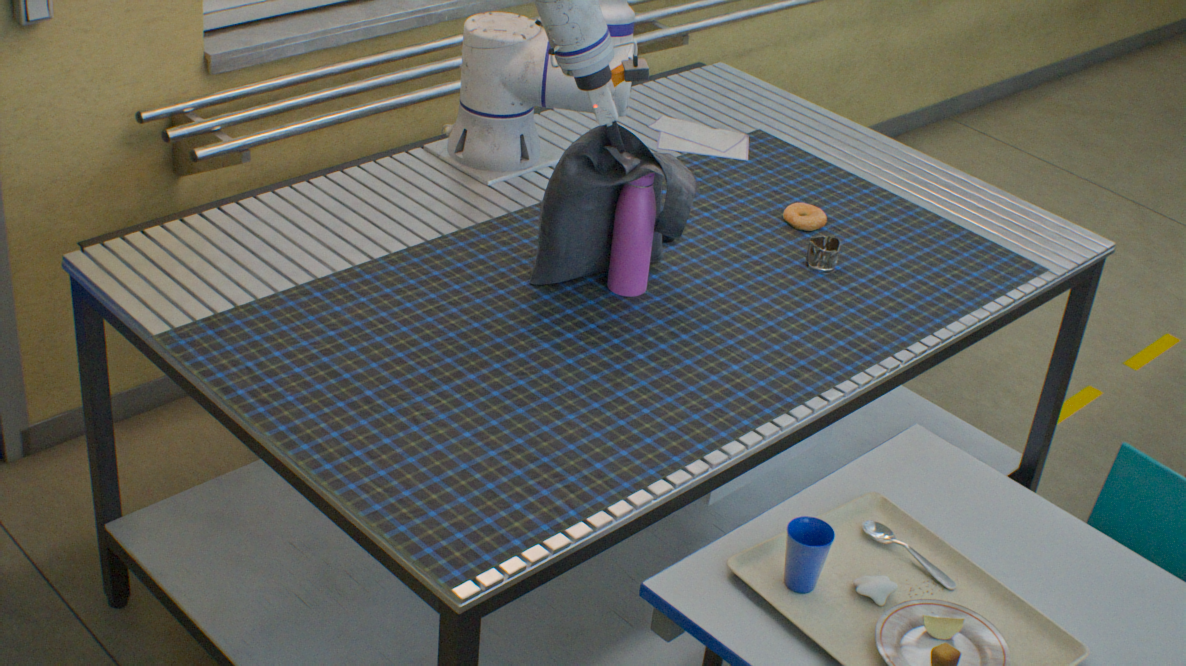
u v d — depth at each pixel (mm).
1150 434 4062
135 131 3340
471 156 3122
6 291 3270
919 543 2344
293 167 3713
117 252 2717
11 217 3206
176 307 2594
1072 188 5433
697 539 3122
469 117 3109
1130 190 5477
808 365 2611
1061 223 3213
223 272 2699
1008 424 4039
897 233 3086
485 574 2065
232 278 2680
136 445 3587
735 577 2239
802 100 3661
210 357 2452
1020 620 2207
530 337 2602
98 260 2686
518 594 2129
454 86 3551
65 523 3313
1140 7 6751
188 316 2569
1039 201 5303
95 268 2661
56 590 3124
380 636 2784
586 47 2462
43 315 3376
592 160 2593
